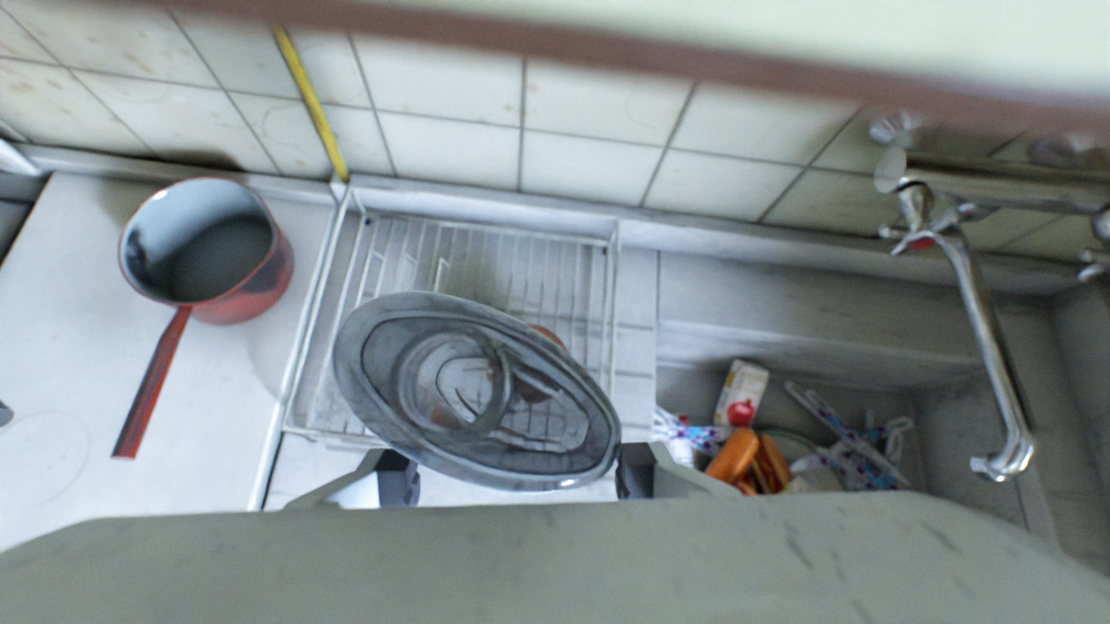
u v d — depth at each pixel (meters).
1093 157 0.433
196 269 0.594
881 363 0.701
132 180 0.633
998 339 0.419
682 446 0.711
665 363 0.794
